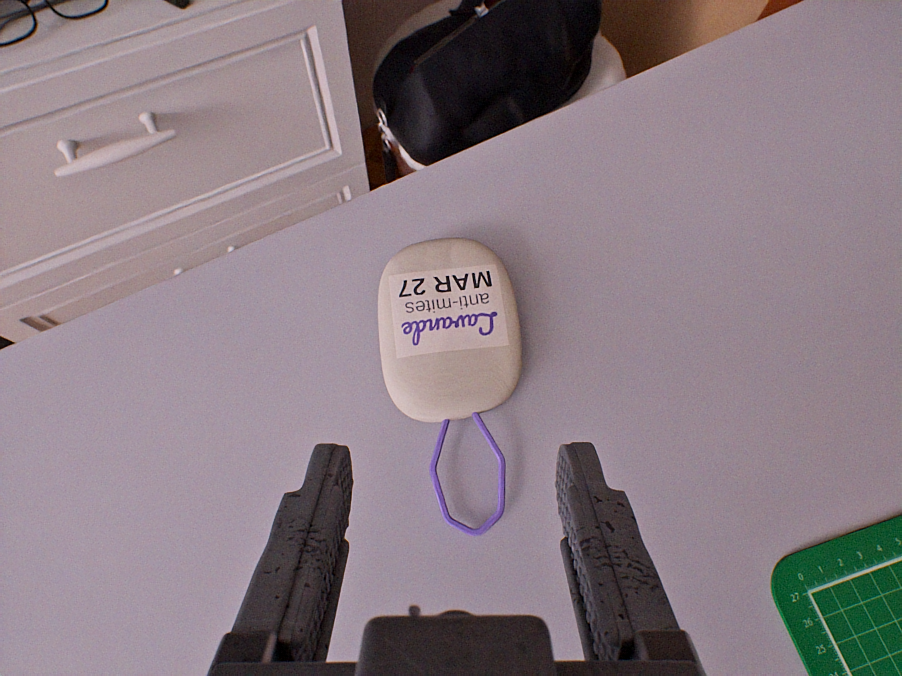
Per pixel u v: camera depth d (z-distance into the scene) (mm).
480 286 261
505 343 255
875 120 340
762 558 241
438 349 251
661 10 960
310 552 142
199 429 248
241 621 125
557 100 770
